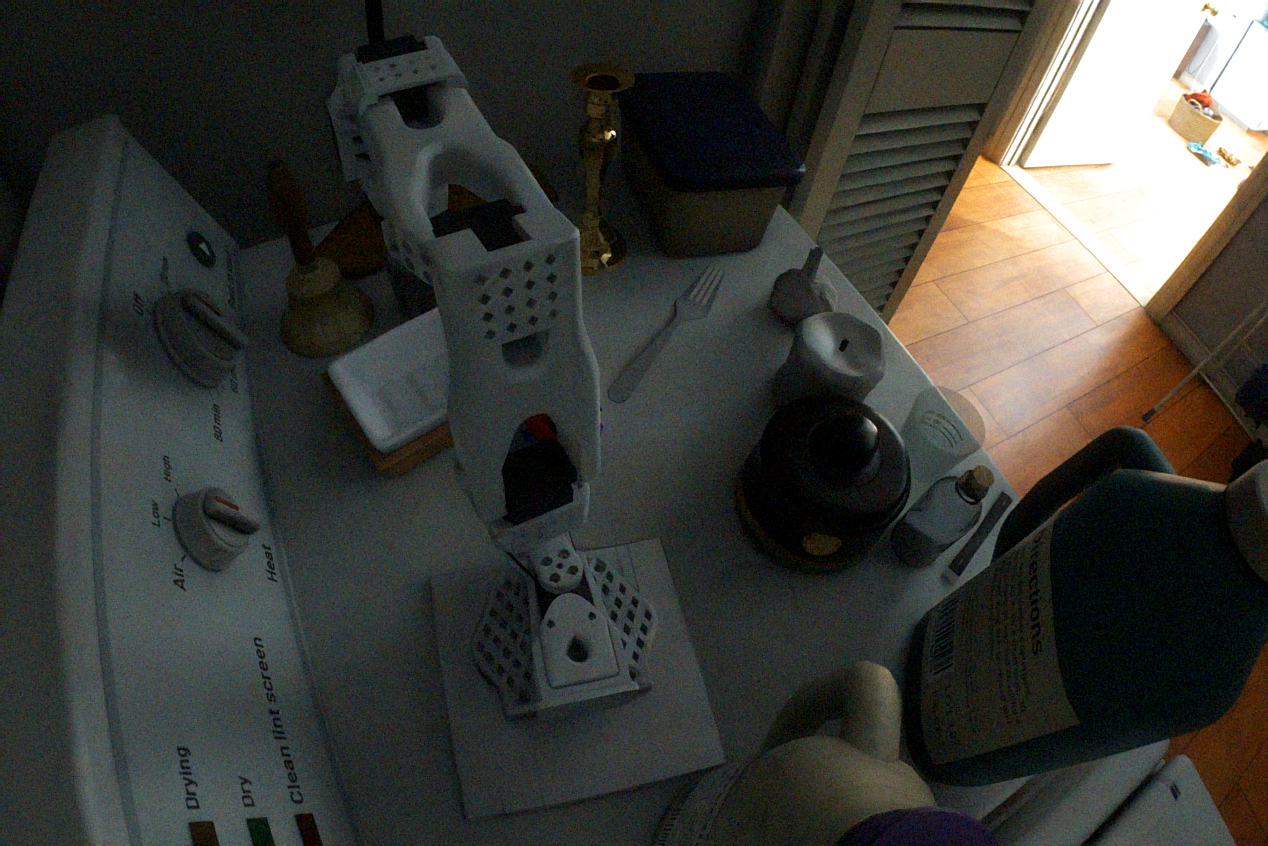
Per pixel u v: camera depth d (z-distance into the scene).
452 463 0.287
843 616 0.420
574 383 0.268
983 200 2.344
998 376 1.805
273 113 0.585
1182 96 3.150
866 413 0.420
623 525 0.447
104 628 0.230
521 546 0.334
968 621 0.337
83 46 0.434
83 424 0.274
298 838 0.269
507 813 0.330
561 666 0.311
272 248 0.575
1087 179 2.609
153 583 0.274
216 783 0.243
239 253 0.561
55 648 0.201
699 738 0.361
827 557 0.408
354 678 0.373
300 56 0.552
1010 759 0.283
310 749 0.321
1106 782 0.355
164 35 0.469
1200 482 0.215
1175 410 1.812
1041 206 2.390
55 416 0.259
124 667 0.230
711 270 0.596
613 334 0.542
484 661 0.361
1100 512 0.248
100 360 0.306
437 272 0.214
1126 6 1.880
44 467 0.244
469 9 0.591
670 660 0.387
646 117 0.552
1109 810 0.344
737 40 0.750
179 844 0.203
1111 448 0.287
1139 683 0.202
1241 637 0.181
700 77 0.607
